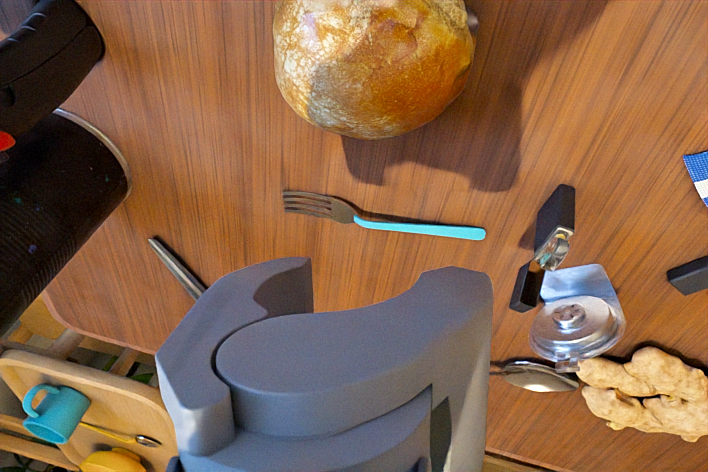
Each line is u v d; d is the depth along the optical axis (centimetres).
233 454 12.9
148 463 97.0
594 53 28.7
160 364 14.3
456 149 35.0
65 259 39.7
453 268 22.5
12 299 35.1
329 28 25.3
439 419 17.2
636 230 35.9
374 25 25.6
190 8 32.7
